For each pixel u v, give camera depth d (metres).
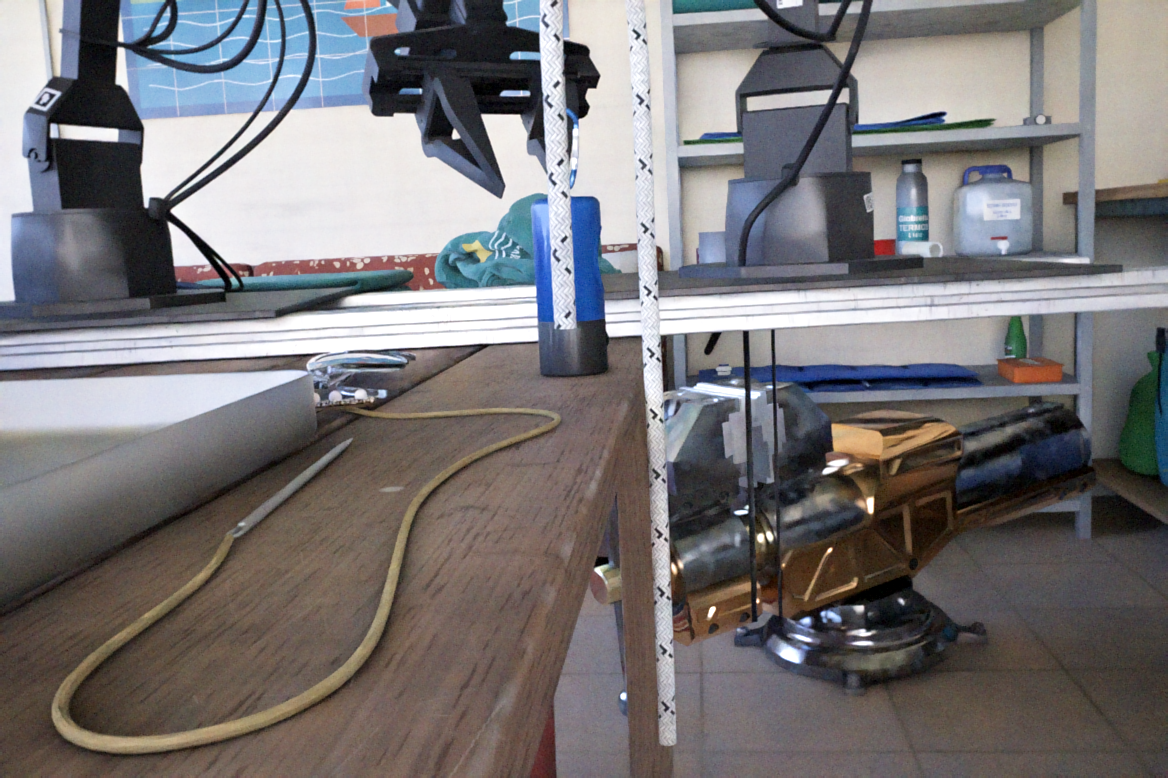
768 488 1.999
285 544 0.299
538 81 0.717
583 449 0.411
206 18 3.378
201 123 3.431
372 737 0.179
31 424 0.482
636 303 0.838
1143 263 3.210
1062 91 3.168
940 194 3.240
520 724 0.201
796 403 1.969
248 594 0.257
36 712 0.196
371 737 0.179
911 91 3.209
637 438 1.530
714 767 1.760
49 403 0.480
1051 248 3.230
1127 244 3.207
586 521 0.322
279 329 0.828
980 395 2.864
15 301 0.931
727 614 1.921
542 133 0.739
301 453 0.432
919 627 2.100
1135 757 1.723
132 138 0.995
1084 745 1.770
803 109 0.963
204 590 0.262
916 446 2.079
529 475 0.371
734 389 1.979
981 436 2.280
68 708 0.193
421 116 0.705
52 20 3.434
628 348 0.766
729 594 1.925
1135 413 3.002
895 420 2.163
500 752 0.181
